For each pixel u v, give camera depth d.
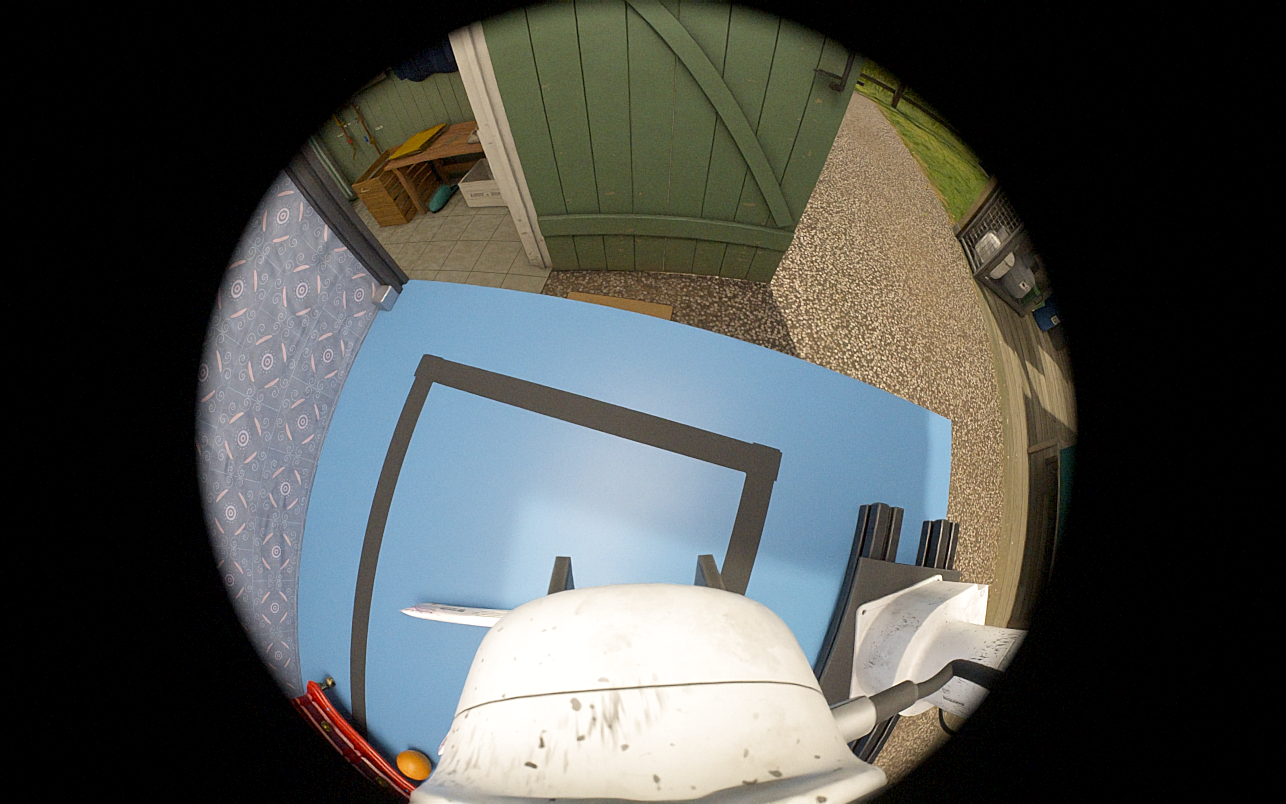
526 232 1.197
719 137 0.720
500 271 1.412
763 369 0.380
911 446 0.354
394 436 0.367
